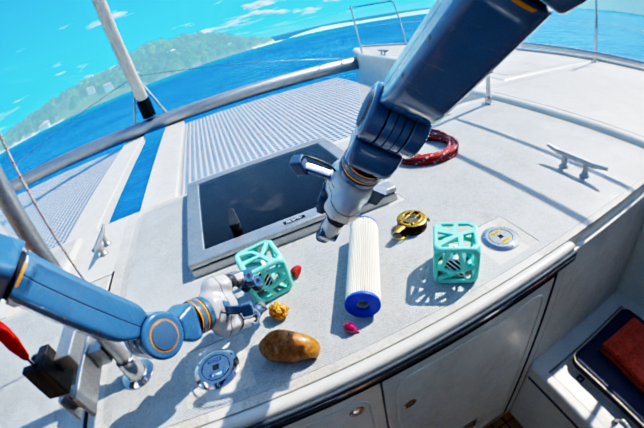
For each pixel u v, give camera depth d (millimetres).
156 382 555
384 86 321
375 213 902
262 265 659
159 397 526
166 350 408
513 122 1276
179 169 2372
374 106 327
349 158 390
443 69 243
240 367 566
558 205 767
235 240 844
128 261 938
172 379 558
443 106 281
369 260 656
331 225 474
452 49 223
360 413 611
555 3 155
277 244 857
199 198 1113
